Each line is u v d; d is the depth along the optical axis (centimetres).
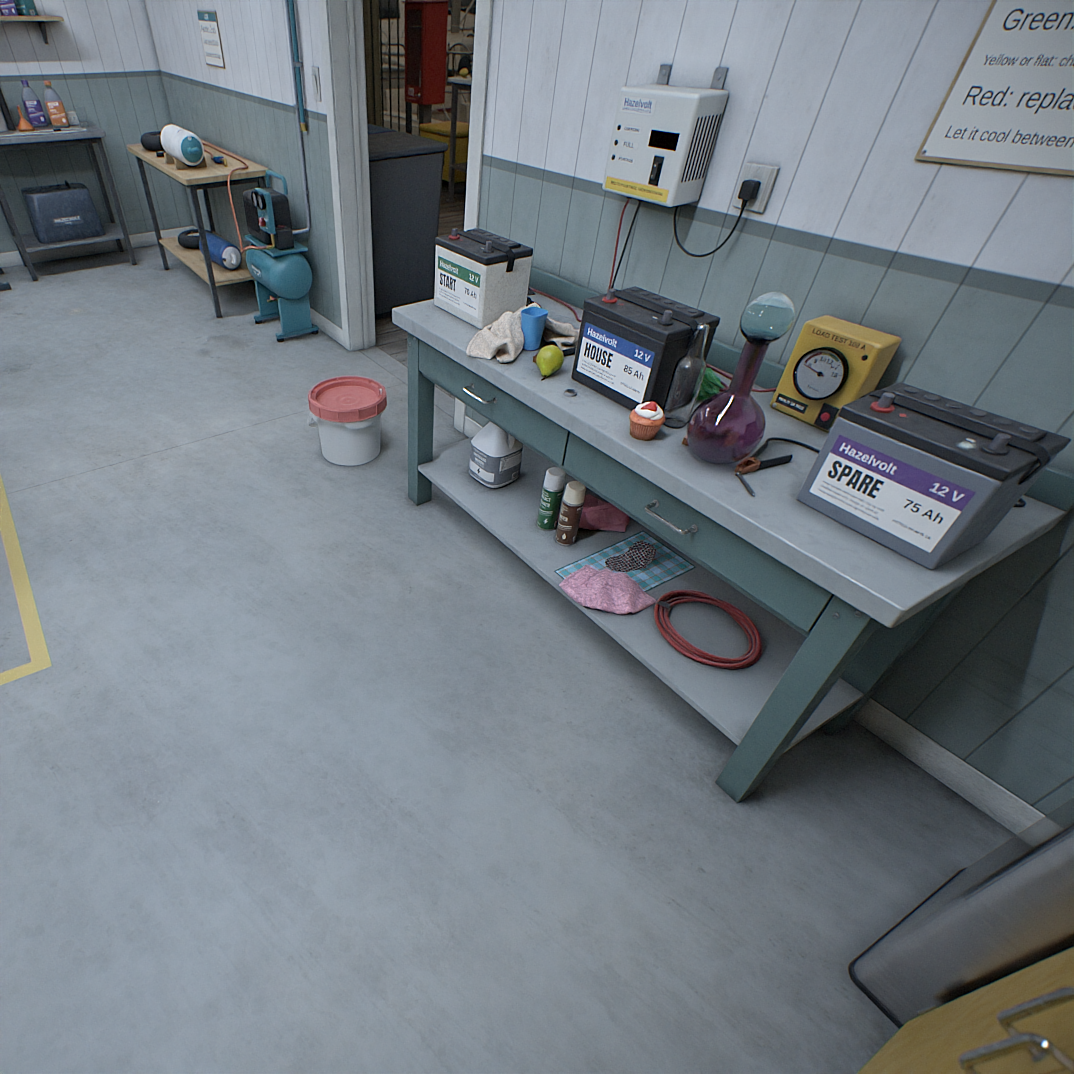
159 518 245.7
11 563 227.3
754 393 157.9
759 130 142.6
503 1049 120.5
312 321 388.3
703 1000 125.9
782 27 133.1
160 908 140.3
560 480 194.1
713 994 126.7
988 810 153.0
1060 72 104.5
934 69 116.6
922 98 119.0
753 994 126.6
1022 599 132.5
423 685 184.6
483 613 205.5
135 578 220.5
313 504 250.8
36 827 154.5
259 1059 120.1
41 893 143.1
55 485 263.6
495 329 179.6
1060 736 136.0
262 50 321.4
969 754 152.3
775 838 149.6
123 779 163.7
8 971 131.8
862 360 131.9
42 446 286.8
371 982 129.1
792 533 117.2
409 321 198.1
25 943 135.6
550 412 157.6
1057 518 119.6
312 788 161.1
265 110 341.9
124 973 131.0
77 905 141.0
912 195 124.5
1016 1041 59.4
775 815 153.7
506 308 190.0
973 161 115.7
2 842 151.9
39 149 451.3
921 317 129.7
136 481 264.8
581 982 128.5
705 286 165.7
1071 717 133.2
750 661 162.8
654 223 171.6
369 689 183.8
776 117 139.1
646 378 144.6
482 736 171.6
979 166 115.3
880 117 124.7
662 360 140.1
